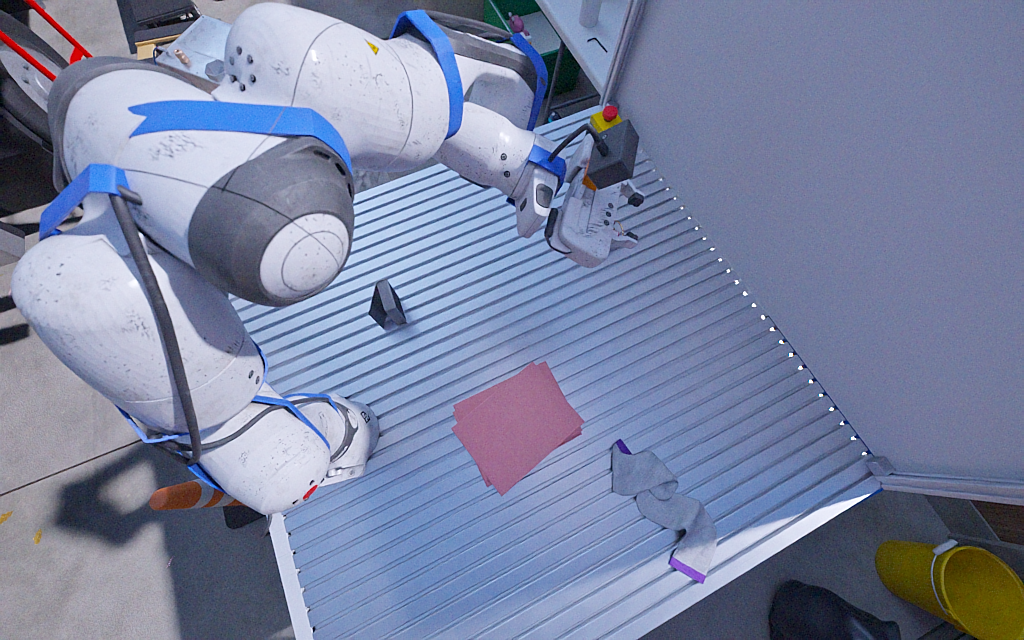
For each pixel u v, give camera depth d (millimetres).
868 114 550
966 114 463
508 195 497
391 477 752
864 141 568
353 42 265
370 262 909
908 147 525
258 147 224
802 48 592
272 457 405
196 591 1386
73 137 228
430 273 908
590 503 748
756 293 877
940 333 580
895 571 1345
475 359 832
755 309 876
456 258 915
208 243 208
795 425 790
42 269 215
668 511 733
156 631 1346
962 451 619
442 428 784
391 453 767
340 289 885
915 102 500
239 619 1359
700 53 756
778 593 1347
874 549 1446
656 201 973
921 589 1253
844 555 1439
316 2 2457
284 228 219
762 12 623
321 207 234
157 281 232
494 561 705
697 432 784
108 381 256
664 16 797
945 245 532
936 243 540
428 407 797
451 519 728
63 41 2323
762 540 727
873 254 620
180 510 1474
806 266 736
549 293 899
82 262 221
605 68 1252
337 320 860
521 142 453
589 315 868
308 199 226
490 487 747
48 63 1812
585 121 1060
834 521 1477
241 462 397
